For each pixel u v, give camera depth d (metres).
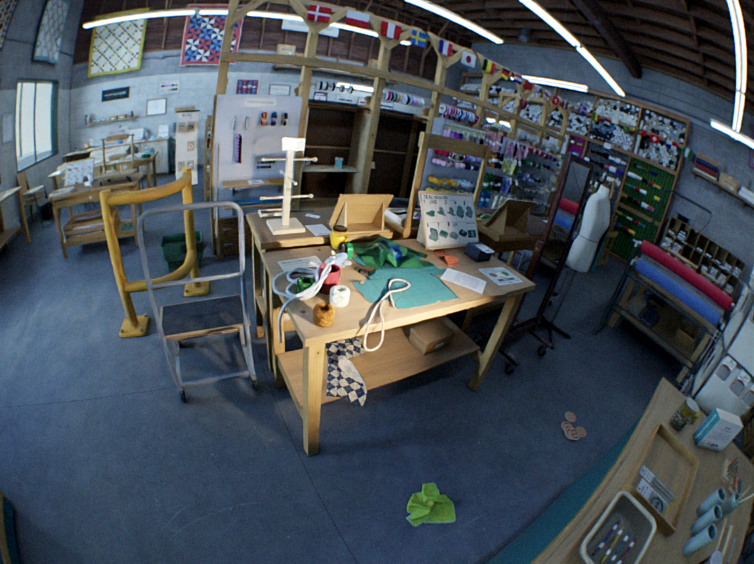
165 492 1.061
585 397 2.050
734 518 0.274
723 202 3.405
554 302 3.378
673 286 2.157
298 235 1.588
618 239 5.663
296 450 1.480
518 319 2.245
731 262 3.422
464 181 4.119
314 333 1.025
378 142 3.823
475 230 1.938
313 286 1.152
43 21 1.534
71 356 1.516
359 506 1.258
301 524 1.126
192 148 2.600
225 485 1.204
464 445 1.644
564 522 0.649
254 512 1.124
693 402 0.667
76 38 3.207
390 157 4.024
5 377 1.070
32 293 1.868
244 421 1.564
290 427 1.600
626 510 0.462
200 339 2.037
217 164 2.575
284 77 6.594
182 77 5.333
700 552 0.257
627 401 2.012
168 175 5.984
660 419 0.745
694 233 4.175
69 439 1.039
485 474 1.472
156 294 2.358
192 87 5.601
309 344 1.013
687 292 2.027
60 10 1.864
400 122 3.808
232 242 3.130
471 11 5.946
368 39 7.054
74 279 2.239
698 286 1.800
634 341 2.868
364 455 1.524
